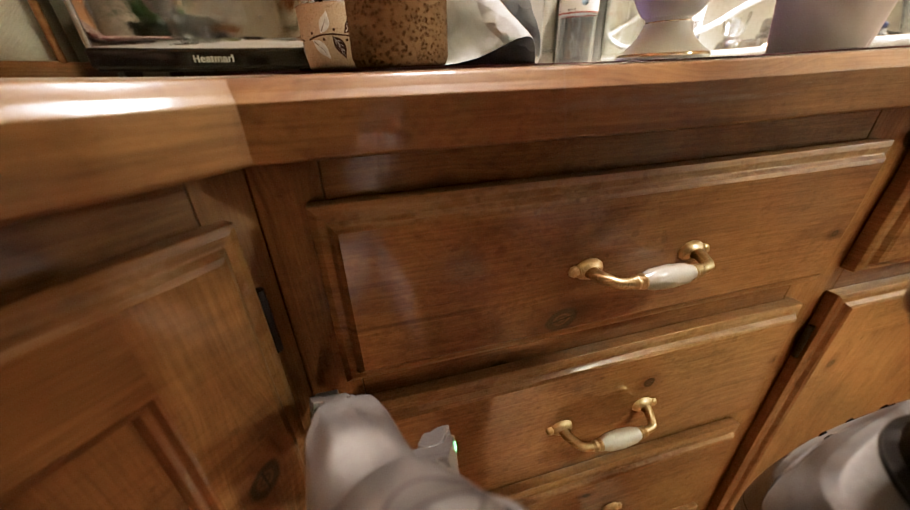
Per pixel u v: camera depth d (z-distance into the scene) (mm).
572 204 236
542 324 279
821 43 313
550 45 774
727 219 282
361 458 130
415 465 112
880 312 414
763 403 489
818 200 300
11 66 441
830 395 502
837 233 327
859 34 304
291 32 486
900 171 337
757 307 376
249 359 197
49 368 128
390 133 182
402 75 178
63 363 131
